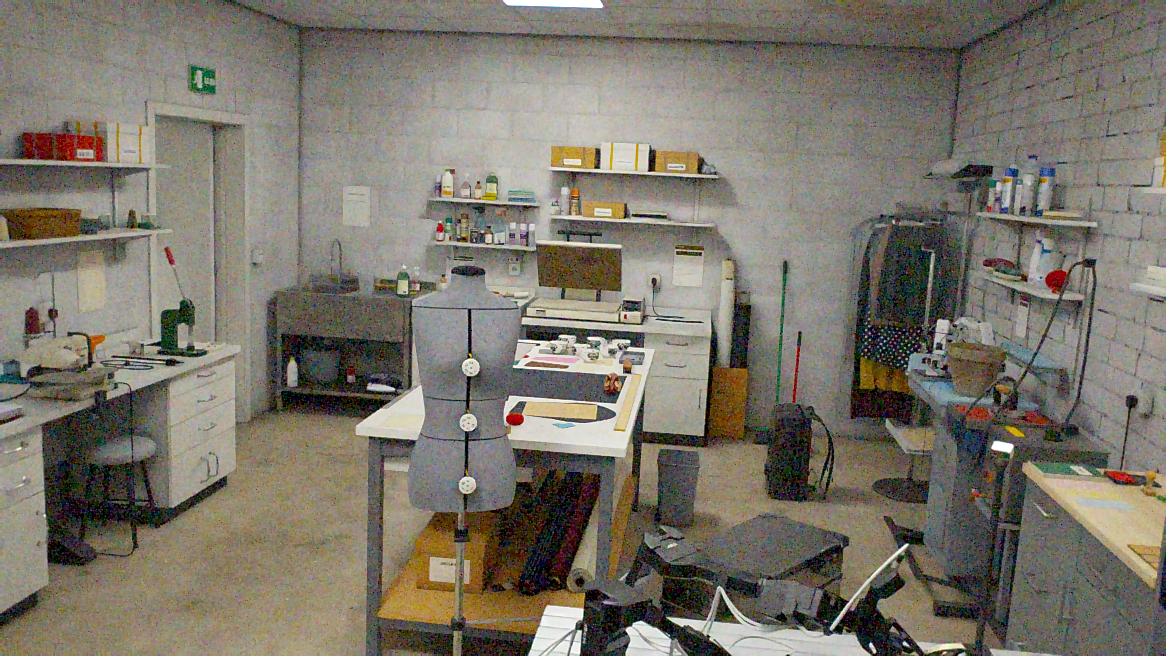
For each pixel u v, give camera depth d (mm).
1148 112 3655
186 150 6298
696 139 6777
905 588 4355
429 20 6409
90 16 4635
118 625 3642
